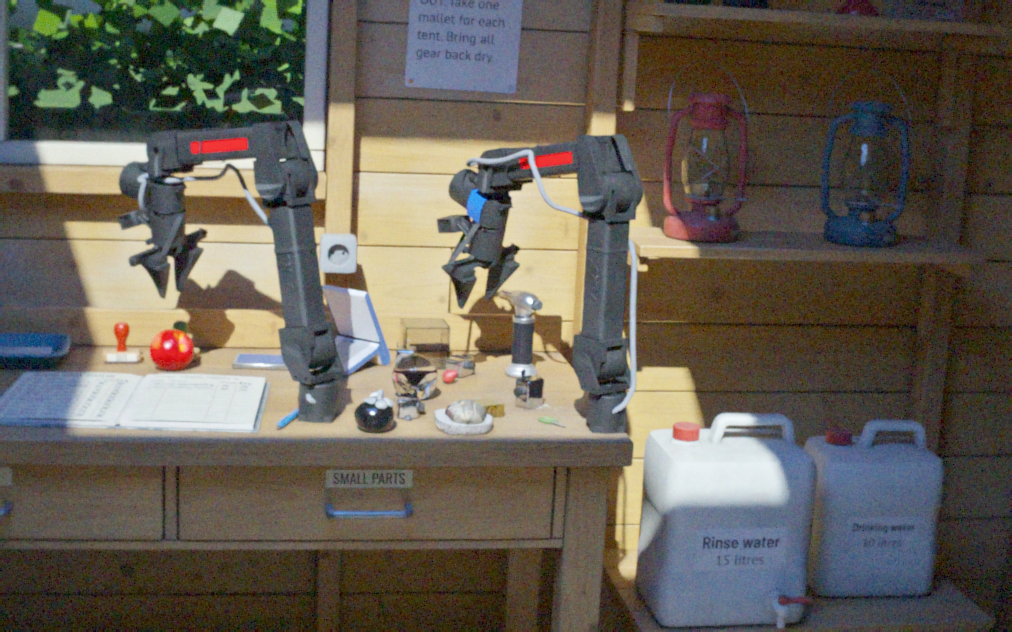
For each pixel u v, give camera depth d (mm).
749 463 2539
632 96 2766
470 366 2616
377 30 2766
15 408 2236
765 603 2580
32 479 2175
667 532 2552
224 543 2247
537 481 2305
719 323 2996
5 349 2594
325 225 2769
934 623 2644
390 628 2994
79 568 2865
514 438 2263
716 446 2596
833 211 2793
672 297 2959
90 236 2750
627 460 2280
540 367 2716
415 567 2977
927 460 2721
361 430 2262
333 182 2736
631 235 2734
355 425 2287
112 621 2897
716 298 2974
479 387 2553
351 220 2825
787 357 3023
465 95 2816
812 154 2951
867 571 2731
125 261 2770
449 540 2306
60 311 2670
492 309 2903
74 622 2884
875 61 2936
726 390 3015
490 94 2824
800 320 3013
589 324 2311
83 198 2735
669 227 2719
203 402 2315
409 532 2286
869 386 3065
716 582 2563
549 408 2442
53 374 2443
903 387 3079
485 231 2496
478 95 2820
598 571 2350
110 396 2328
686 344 2982
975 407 3117
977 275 3060
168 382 2423
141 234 2765
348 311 2640
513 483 2299
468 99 2819
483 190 2457
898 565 2736
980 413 3122
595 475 2319
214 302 2812
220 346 2730
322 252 2715
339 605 2894
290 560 2932
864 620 2645
